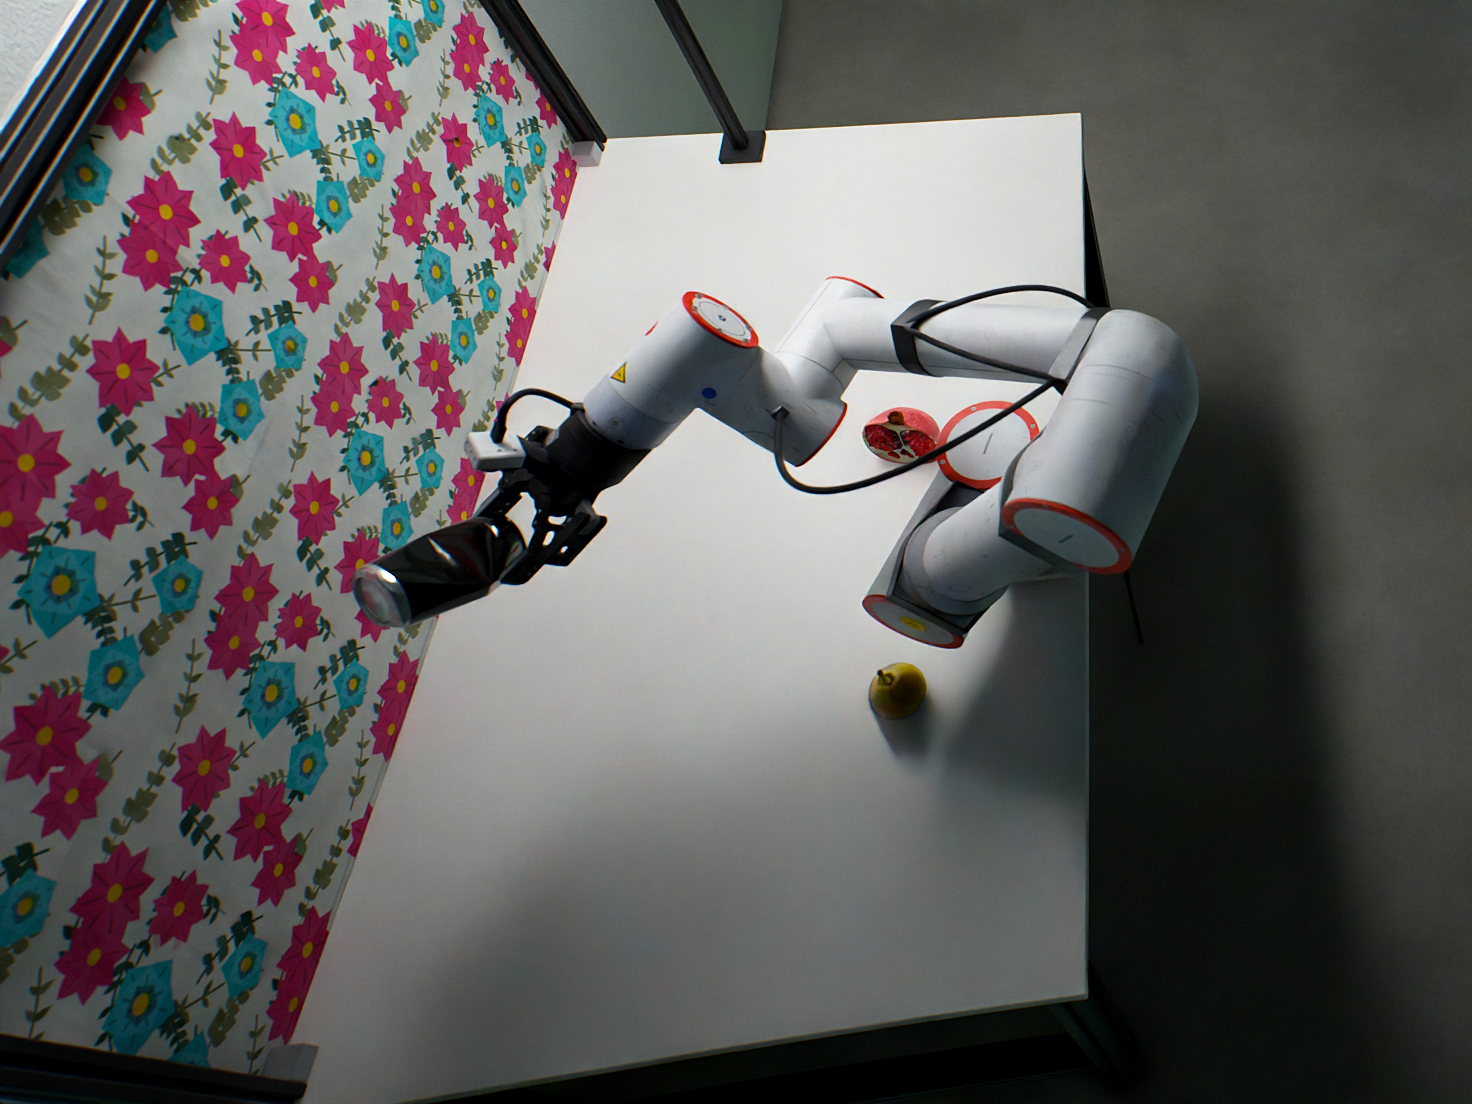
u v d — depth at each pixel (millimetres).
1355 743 2305
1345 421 2691
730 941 1393
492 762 1503
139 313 1224
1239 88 3271
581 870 1436
